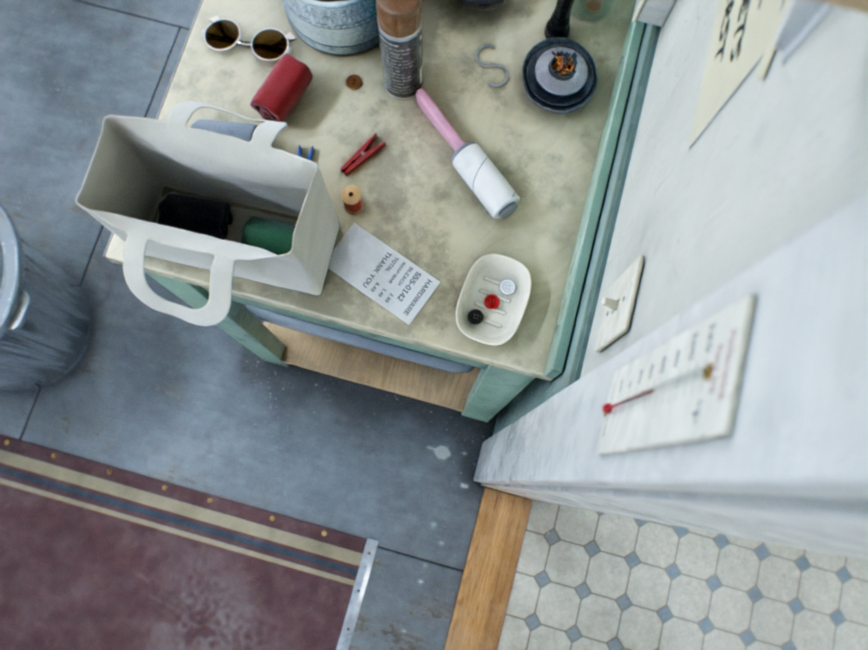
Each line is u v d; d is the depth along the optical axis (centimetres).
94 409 187.6
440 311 101.7
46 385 188.0
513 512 182.8
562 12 104.5
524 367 100.1
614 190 88.0
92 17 211.6
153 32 210.8
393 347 152.7
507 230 104.3
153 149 90.5
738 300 33.5
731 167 46.8
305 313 103.2
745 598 179.4
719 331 33.6
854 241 24.3
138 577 178.7
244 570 179.3
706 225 48.9
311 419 187.7
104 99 206.1
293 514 182.6
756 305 31.2
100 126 204.4
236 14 111.2
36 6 212.2
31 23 211.0
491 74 109.5
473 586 179.0
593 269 93.0
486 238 104.0
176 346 191.3
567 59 103.4
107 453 185.3
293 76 103.4
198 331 192.3
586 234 98.0
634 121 88.6
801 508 27.1
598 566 180.7
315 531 181.4
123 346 191.2
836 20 36.2
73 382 189.1
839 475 21.5
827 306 25.0
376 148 105.7
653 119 79.1
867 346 21.9
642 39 105.0
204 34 109.2
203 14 111.2
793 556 181.7
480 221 104.6
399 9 88.6
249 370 190.2
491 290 101.9
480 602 178.2
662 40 87.2
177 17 211.9
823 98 35.2
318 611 177.4
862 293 22.9
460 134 107.4
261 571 179.2
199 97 108.2
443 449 186.4
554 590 179.4
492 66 109.5
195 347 191.3
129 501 182.5
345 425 187.4
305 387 189.4
